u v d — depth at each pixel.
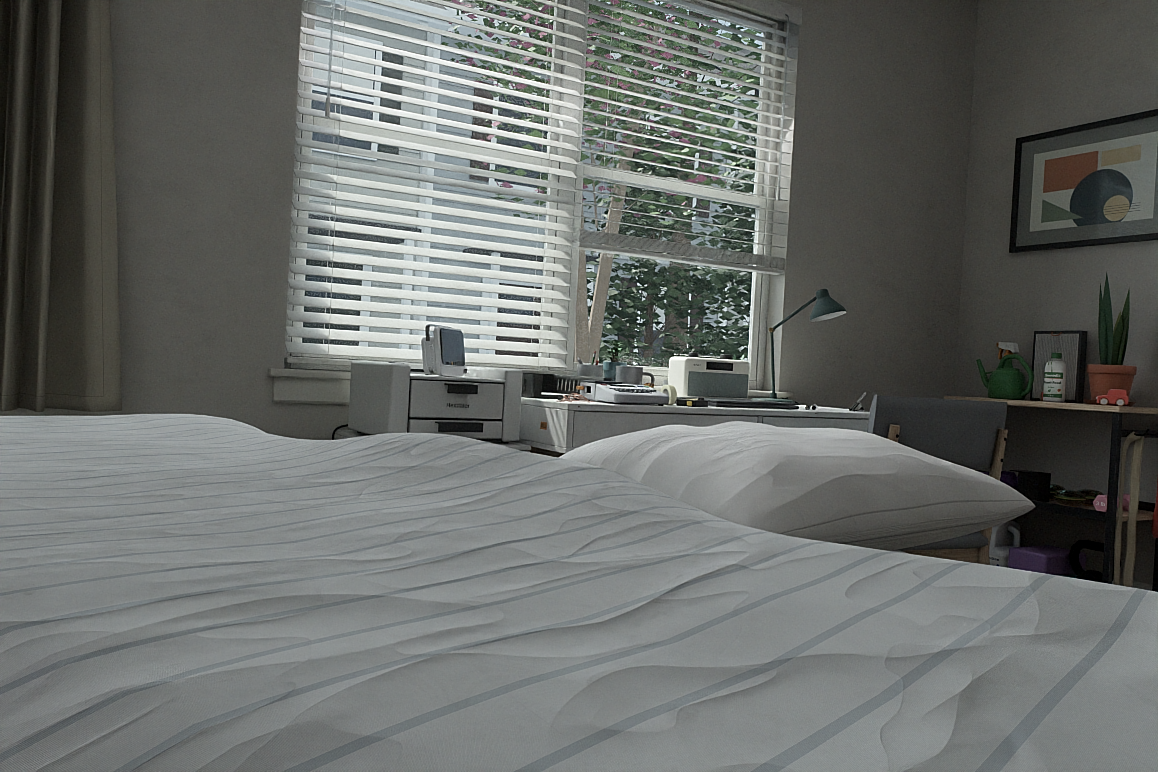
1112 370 3.113
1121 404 3.009
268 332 2.465
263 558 0.487
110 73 2.141
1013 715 0.316
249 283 2.435
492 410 2.346
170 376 2.347
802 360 3.448
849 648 0.379
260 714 0.270
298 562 0.484
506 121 2.803
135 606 0.379
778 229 3.428
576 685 0.311
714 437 1.293
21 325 2.117
